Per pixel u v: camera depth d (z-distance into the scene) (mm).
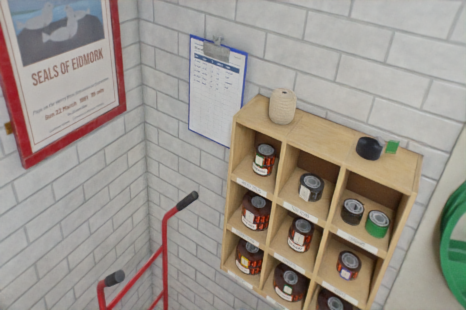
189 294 1791
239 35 1072
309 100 1026
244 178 1061
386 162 870
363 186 1029
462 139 833
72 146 1176
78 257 1363
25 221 1100
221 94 1157
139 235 1701
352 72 930
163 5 1189
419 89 859
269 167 1053
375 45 875
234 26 1070
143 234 1731
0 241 1046
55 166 1139
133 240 1668
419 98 866
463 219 900
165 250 1488
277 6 974
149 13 1236
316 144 908
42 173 1103
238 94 1119
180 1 1145
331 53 941
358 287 1023
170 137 1422
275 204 1024
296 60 1002
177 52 1233
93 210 1359
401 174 837
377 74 898
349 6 874
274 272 1224
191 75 1197
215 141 1253
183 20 1167
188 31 1172
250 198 1168
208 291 1687
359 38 889
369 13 856
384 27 849
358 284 1031
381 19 846
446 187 892
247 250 1241
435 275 998
